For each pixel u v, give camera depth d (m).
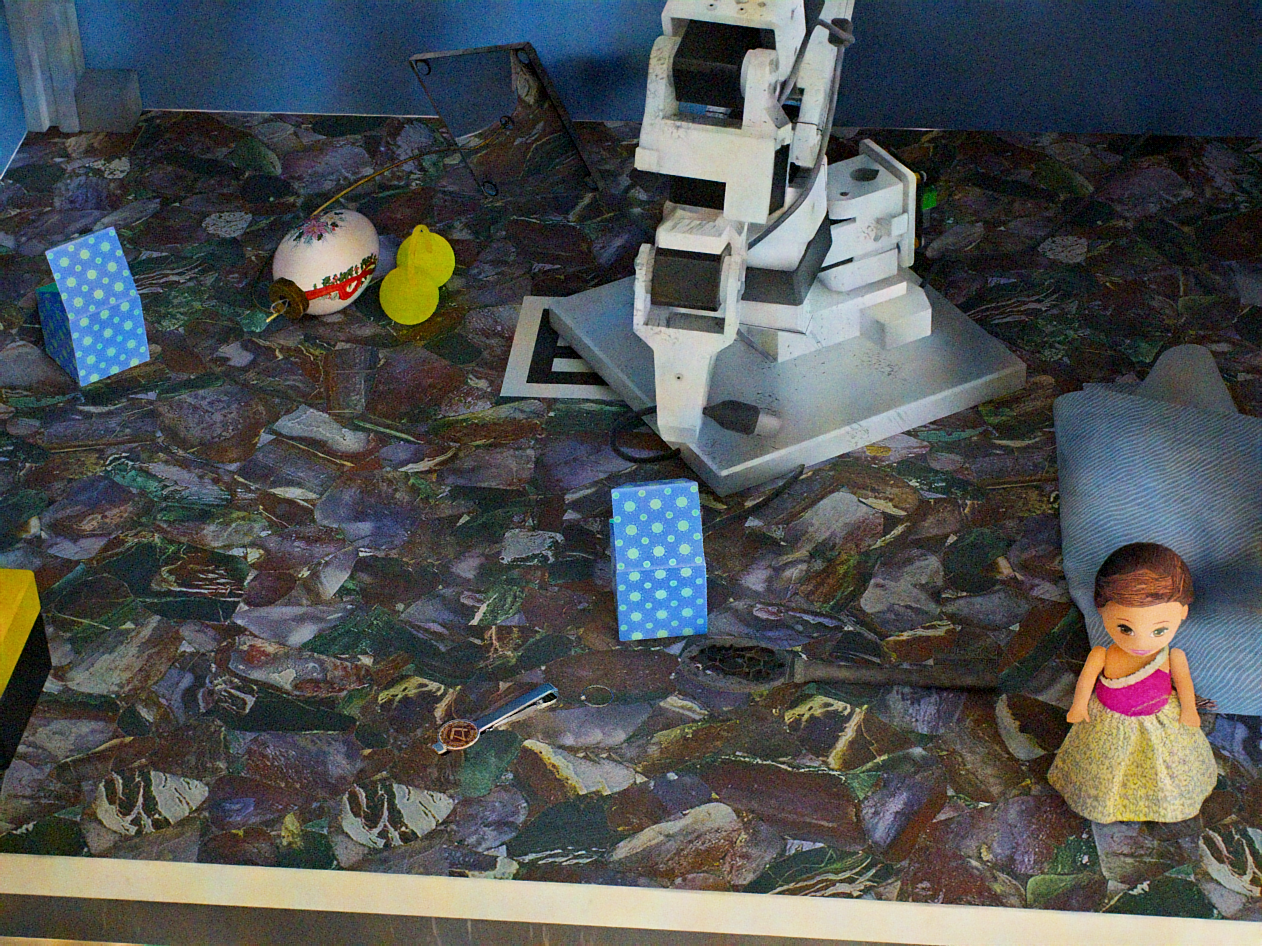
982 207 1.502
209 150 1.579
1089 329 1.405
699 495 1.306
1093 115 1.554
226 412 1.373
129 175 1.560
